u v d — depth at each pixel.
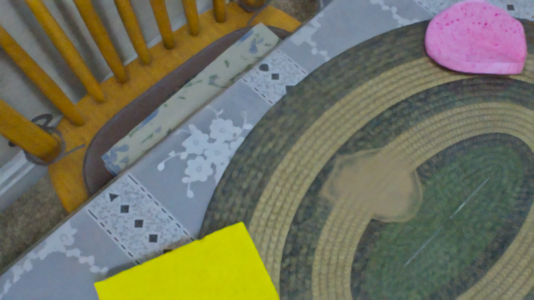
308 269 0.446
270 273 0.445
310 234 0.456
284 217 0.462
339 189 0.470
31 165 1.244
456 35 0.516
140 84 0.867
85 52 1.166
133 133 0.752
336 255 0.450
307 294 0.439
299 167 0.478
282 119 0.495
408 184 0.472
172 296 0.393
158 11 0.822
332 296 0.438
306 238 0.455
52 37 0.725
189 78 0.812
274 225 0.459
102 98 0.847
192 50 0.890
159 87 0.827
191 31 0.894
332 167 0.478
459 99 0.502
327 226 0.459
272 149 0.484
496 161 0.480
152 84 0.867
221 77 0.784
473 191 0.470
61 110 0.800
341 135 0.489
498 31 0.511
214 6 0.884
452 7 0.521
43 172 1.290
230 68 0.790
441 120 0.494
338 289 0.440
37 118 0.821
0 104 0.711
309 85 0.507
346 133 0.490
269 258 0.449
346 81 0.509
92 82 0.813
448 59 0.498
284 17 0.913
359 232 0.457
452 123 0.493
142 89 0.864
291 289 0.440
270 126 0.492
